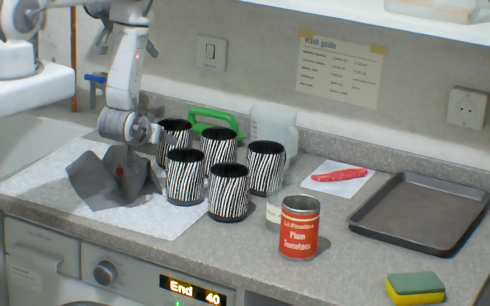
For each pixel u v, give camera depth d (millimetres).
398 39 2090
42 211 1909
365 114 2188
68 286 2018
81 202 1947
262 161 1992
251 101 2323
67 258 1983
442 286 1648
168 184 1946
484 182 2082
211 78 2356
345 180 2136
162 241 1817
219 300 1820
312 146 2262
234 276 1726
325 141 2240
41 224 1990
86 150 2207
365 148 2196
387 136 2180
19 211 1941
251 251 1800
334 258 1792
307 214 1734
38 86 1451
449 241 1877
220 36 2305
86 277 1974
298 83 2243
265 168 1998
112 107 1789
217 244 1819
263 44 2256
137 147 2252
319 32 2176
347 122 2217
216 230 1874
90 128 2458
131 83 1767
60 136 2494
